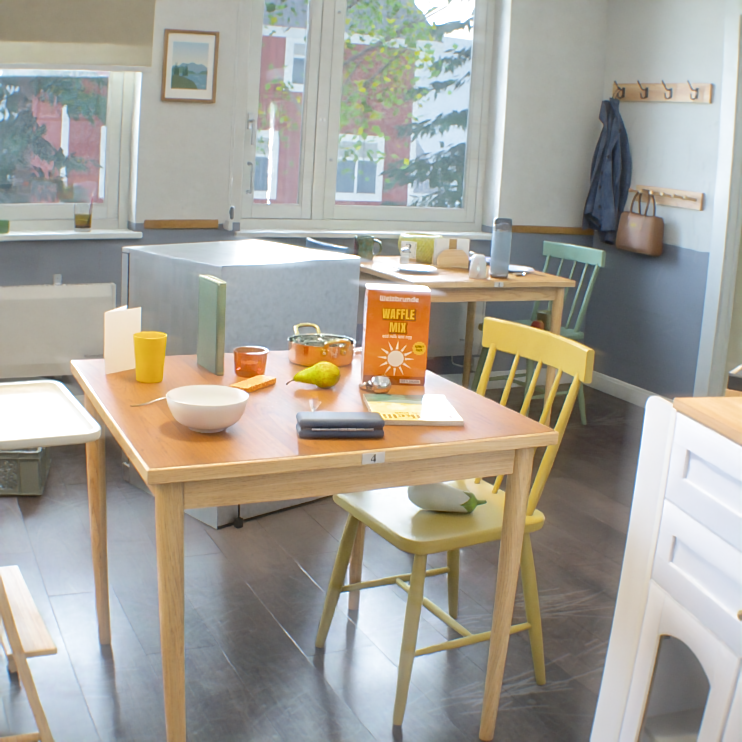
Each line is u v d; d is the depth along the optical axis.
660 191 4.804
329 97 4.672
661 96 4.732
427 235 4.603
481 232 5.150
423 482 1.804
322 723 2.085
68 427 1.741
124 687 2.162
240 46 4.263
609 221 5.030
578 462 4.066
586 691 2.257
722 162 4.392
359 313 4.722
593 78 5.127
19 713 1.996
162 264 3.188
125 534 3.057
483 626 2.590
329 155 4.740
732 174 4.358
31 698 1.682
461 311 4.970
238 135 4.360
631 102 4.972
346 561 2.356
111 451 3.862
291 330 3.213
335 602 2.389
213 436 1.716
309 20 4.537
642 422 4.740
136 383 2.045
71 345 4.145
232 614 2.580
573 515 3.452
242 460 1.598
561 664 2.390
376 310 2.117
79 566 2.790
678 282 4.754
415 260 4.405
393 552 3.064
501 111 4.962
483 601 2.744
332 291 3.311
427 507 2.175
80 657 2.274
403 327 2.130
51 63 3.877
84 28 3.901
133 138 4.246
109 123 4.245
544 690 2.261
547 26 4.929
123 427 1.732
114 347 2.113
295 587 2.774
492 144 5.060
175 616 1.632
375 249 4.790
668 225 4.793
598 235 5.313
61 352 4.132
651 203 4.898
